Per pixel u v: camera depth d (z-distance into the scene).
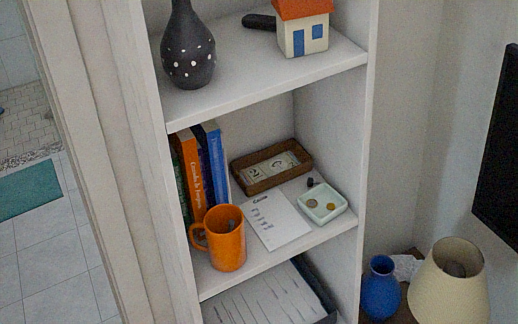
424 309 1.258
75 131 1.001
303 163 1.193
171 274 1.136
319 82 1.081
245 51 0.915
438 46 1.399
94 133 1.022
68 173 3.141
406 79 1.403
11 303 2.427
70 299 2.423
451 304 1.208
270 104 1.205
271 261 1.021
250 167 1.230
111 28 0.868
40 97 3.832
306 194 1.135
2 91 3.935
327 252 1.305
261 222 1.096
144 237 1.222
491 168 1.213
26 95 3.867
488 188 1.242
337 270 1.279
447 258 1.357
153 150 0.823
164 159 0.786
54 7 0.877
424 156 1.596
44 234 2.759
